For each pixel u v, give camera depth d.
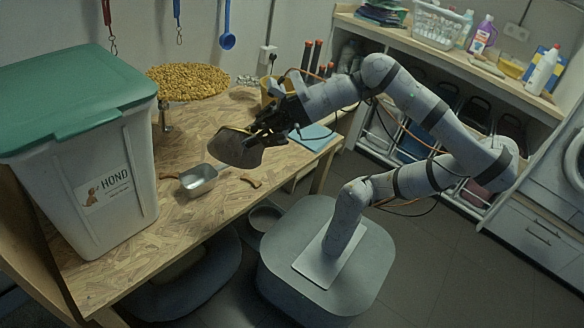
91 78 0.448
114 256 0.577
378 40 1.572
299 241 1.022
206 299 1.011
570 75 1.159
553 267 1.304
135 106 0.437
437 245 1.474
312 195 1.220
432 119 0.497
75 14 0.629
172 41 0.944
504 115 1.639
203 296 1.002
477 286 1.276
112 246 0.581
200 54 1.080
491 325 1.098
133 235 0.633
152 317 0.877
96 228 0.513
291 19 1.392
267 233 1.027
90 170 0.435
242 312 1.048
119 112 0.392
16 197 0.571
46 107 0.358
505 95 1.227
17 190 0.624
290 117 0.576
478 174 0.479
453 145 0.490
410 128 1.745
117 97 0.408
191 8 0.925
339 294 0.874
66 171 0.394
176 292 0.961
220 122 1.077
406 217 1.617
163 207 0.718
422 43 1.420
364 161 1.990
